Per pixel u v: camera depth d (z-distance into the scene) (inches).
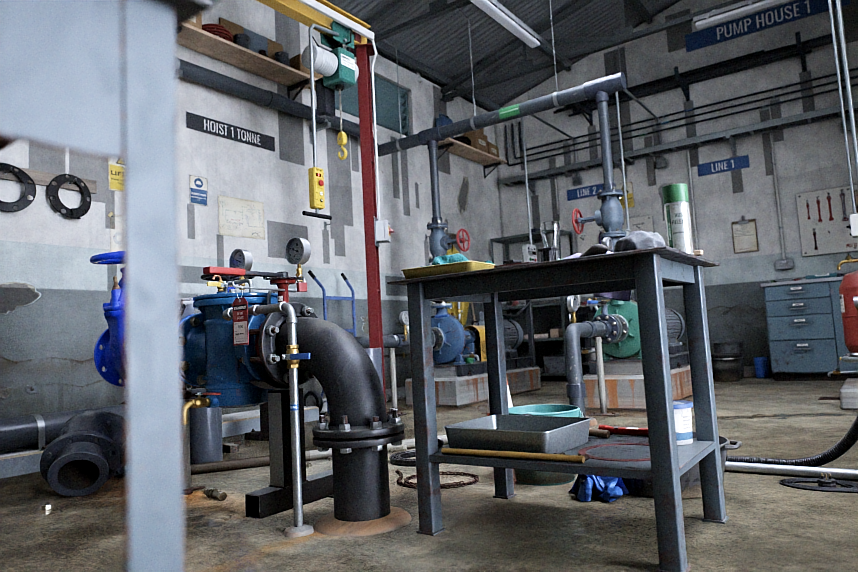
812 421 132.11
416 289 71.80
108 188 155.66
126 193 16.32
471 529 70.41
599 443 71.20
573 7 249.06
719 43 262.43
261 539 70.98
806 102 243.08
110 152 16.08
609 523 69.78
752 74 254.60
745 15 257.06
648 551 60.32
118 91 16.42
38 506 93.40
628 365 172.79
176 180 17.55
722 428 129.55
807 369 218.90
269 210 196.81
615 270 59.31
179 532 16.60
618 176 285.08
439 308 211.80
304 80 203.32
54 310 142.72
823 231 237.39
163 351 16.73
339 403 74.42
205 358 90.37
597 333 158.66
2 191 136.50
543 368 292.11
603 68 291.41
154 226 16.87
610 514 73.18
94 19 16.08
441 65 274.94
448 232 278.91
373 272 165.27
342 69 160.82
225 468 112.73
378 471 74.20
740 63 248.99
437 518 69.96
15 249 137.45
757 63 250.89
